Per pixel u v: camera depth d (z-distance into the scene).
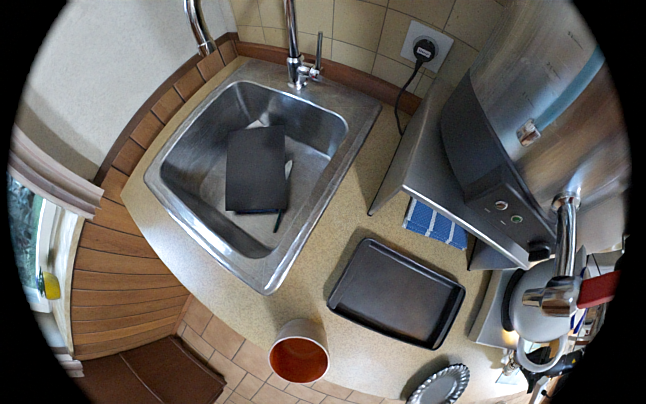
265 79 0.438
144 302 0.549
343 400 0.751
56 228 0.170
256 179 0.472
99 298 0.281
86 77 0.132
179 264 0.280
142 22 0.188
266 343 0.239
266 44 0.436
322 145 0.523
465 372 0.175
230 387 0.754
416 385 0.197
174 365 0.578
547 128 0.057
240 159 0.481
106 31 0.113
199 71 0.448
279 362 0.191
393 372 0.215
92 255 0.270
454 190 0.176
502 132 0.098
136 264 0.482
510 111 0.085
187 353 0.759
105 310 0.302
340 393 0.778
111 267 0.355
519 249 0.147
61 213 0.192
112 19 0.106
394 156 0.353
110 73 0.193
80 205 0.185
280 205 0.462
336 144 0.473
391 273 0.280
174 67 0.364
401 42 0.274
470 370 0.189
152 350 0.551
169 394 0.338
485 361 0.190
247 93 0.482
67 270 0.144
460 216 0.166
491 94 0.100
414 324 0.246
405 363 0.220
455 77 0.267
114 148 0.296
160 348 0.621
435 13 0.186
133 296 0.474
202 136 0.444
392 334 0.237
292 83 0.413
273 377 0.824
